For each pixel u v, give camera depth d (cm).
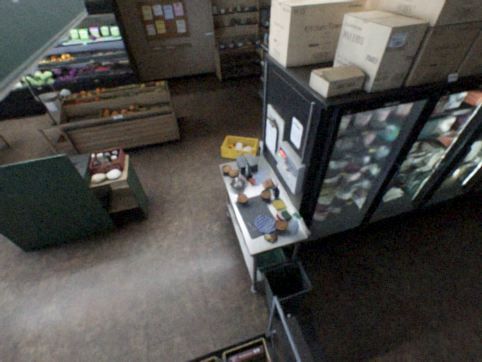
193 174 398.6
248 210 225.5
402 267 271.7
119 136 419.7
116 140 423.0
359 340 222.5
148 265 283.6
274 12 182.2
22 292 265.3
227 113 546.9
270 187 245.1
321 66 184.2
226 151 417.9
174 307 248.7
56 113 411.6
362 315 237.6
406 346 218.0
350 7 166.9
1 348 227.3
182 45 639.3
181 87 663.4
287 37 170.0
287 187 228.1
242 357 136.9
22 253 300.9
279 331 187.3
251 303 249.1
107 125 400.8
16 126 535.4
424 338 222.0
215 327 234.2
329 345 220.5
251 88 643.1
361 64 147.5
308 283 209.4
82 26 551.1
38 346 227.5
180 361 215.5
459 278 260.7
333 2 161.9
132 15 574.9
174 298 255.3
